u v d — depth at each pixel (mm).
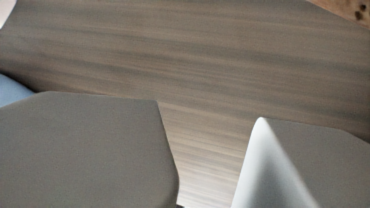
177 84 216
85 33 212
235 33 167
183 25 176
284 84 180
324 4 118
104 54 221
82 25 207
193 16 169
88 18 200
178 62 200
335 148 50
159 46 196
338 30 143
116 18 191
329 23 142
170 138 272
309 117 192
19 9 219
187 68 201
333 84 167
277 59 169
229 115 220
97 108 51
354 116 177
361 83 159
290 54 164
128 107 53
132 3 178
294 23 150
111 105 53
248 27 161
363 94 164
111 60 223
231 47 175
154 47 198
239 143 240
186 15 171
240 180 65
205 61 191
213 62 189
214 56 185
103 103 53
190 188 333
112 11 188
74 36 219
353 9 115
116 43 208
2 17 176
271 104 196
